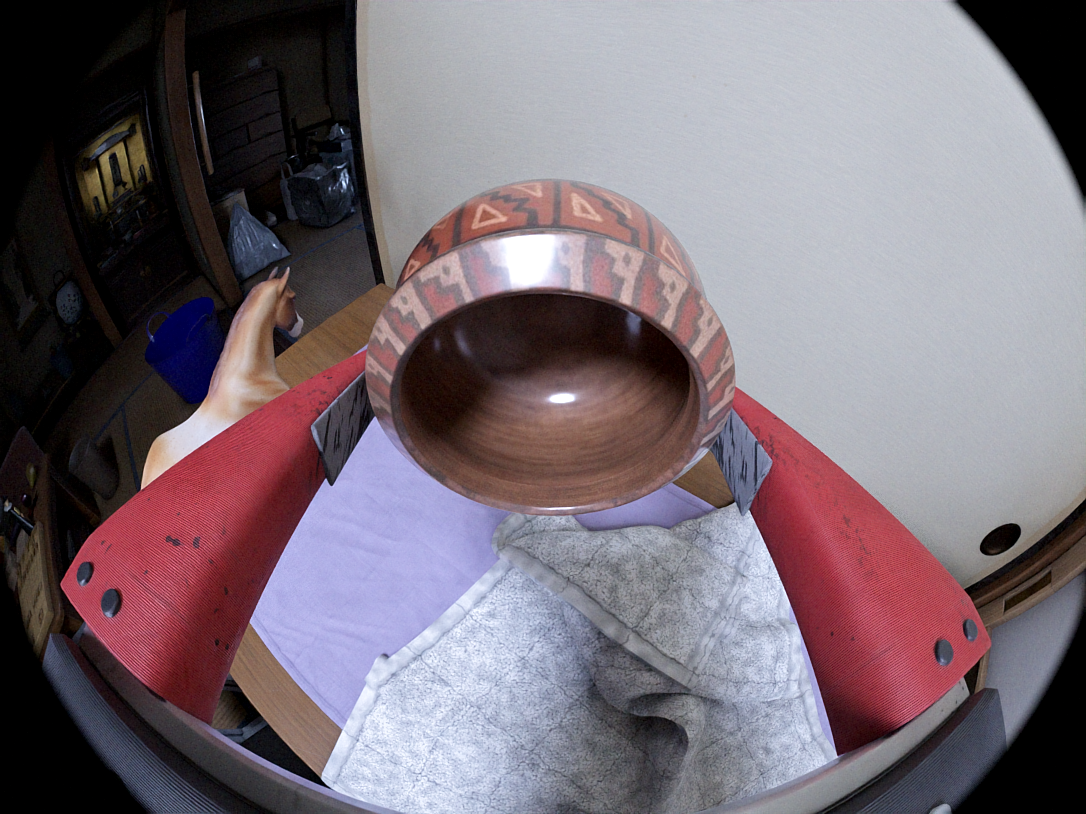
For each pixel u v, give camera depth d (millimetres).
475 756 146
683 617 191
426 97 252
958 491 186
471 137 266
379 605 211
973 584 197
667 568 210
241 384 167
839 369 223
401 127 289
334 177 1996
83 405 1010
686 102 169
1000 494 147
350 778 124
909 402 193
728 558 240
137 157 1031
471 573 235
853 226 158
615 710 178
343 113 2648
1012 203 58
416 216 367
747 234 209
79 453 644
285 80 2005
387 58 231
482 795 133
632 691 161
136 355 1327
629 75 173
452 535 251
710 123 171
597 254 52
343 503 255
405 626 206
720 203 205
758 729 160
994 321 110
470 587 229
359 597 212
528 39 179
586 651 181
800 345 234
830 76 104
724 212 208
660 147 201
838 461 267
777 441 68
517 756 148
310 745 134
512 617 215
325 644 186
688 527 255
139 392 1163
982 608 174
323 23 1781
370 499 260
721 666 178
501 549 213
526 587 229
